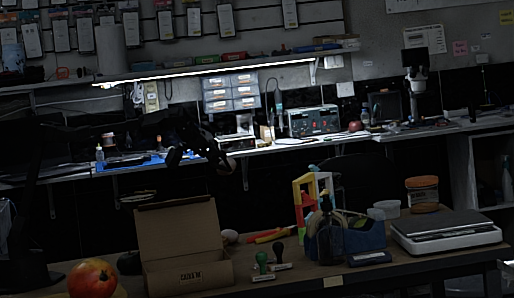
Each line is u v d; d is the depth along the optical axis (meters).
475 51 7.259
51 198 6.611
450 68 7.226
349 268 3.682
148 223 3.758
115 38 6.464
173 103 6.845
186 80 6.863
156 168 6.415
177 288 3.580
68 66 6.690
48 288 3.820
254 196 6.975
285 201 7.019
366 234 3.861
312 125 6.863
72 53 6.692
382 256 3.703
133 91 6.767
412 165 7.190
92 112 6.749
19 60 6.502
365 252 3.856
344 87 7.036
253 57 6.611
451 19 7.214
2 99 6.636
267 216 6.998
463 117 7.011
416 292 7.100
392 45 7.136
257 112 6.958
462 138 6.798
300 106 7.015
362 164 6.177
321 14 7.009
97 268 3.526
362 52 7.095
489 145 7.176
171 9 6.807
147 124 3.864
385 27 7.121
